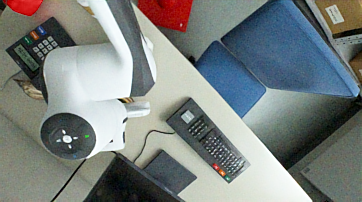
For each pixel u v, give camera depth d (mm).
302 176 1273
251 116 1351
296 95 1302
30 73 455
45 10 462
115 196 363
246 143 597
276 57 509
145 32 486
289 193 673
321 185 1054
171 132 581
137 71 199
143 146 597
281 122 1370
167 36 1169
